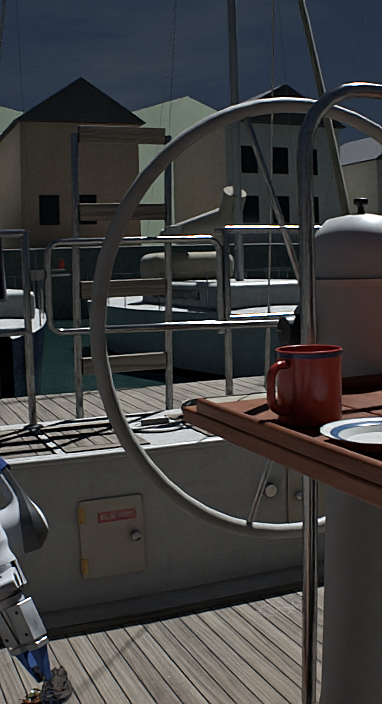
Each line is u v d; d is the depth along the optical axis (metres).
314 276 1.205
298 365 0.933
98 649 1.871
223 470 2.276
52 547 2.090
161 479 1.451
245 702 1.609
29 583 2.071
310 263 1.199
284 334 1.337
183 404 2.574
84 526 2.113
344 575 1.365
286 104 1.496
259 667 1.764
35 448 2.175
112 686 1.688
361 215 1.325
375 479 0.696
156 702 1.619
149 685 1.692
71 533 2.109
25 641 1.346
